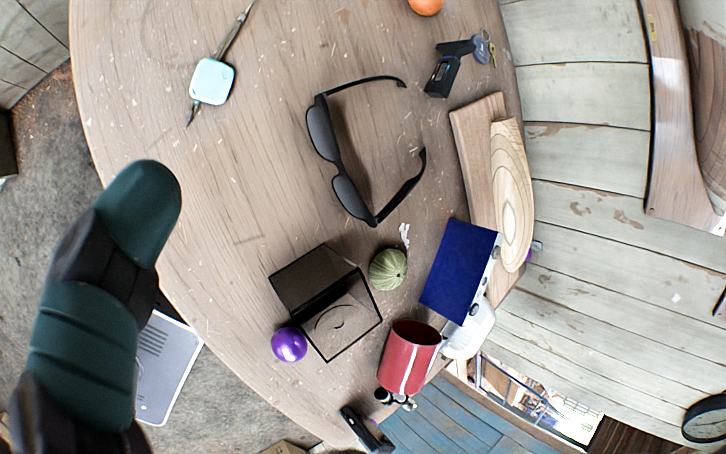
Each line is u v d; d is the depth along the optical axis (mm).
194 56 167
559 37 360
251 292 250
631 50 254
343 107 270
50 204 440
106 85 121
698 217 239
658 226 342
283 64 220
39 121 331
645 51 230
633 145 340
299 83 235
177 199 73
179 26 148
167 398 627
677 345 317
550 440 1048
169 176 70
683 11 105
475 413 1422
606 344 542
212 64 169
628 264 433
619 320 488
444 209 407
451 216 422
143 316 52
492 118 418
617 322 495
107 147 137
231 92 198
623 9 218
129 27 116
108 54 112
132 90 140
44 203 416
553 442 1024
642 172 343
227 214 222
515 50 453
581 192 488
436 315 463
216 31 171
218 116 197
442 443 1280
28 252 356
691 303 281
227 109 201
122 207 51
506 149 415
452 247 398
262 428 1222
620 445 1117
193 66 170
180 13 143
